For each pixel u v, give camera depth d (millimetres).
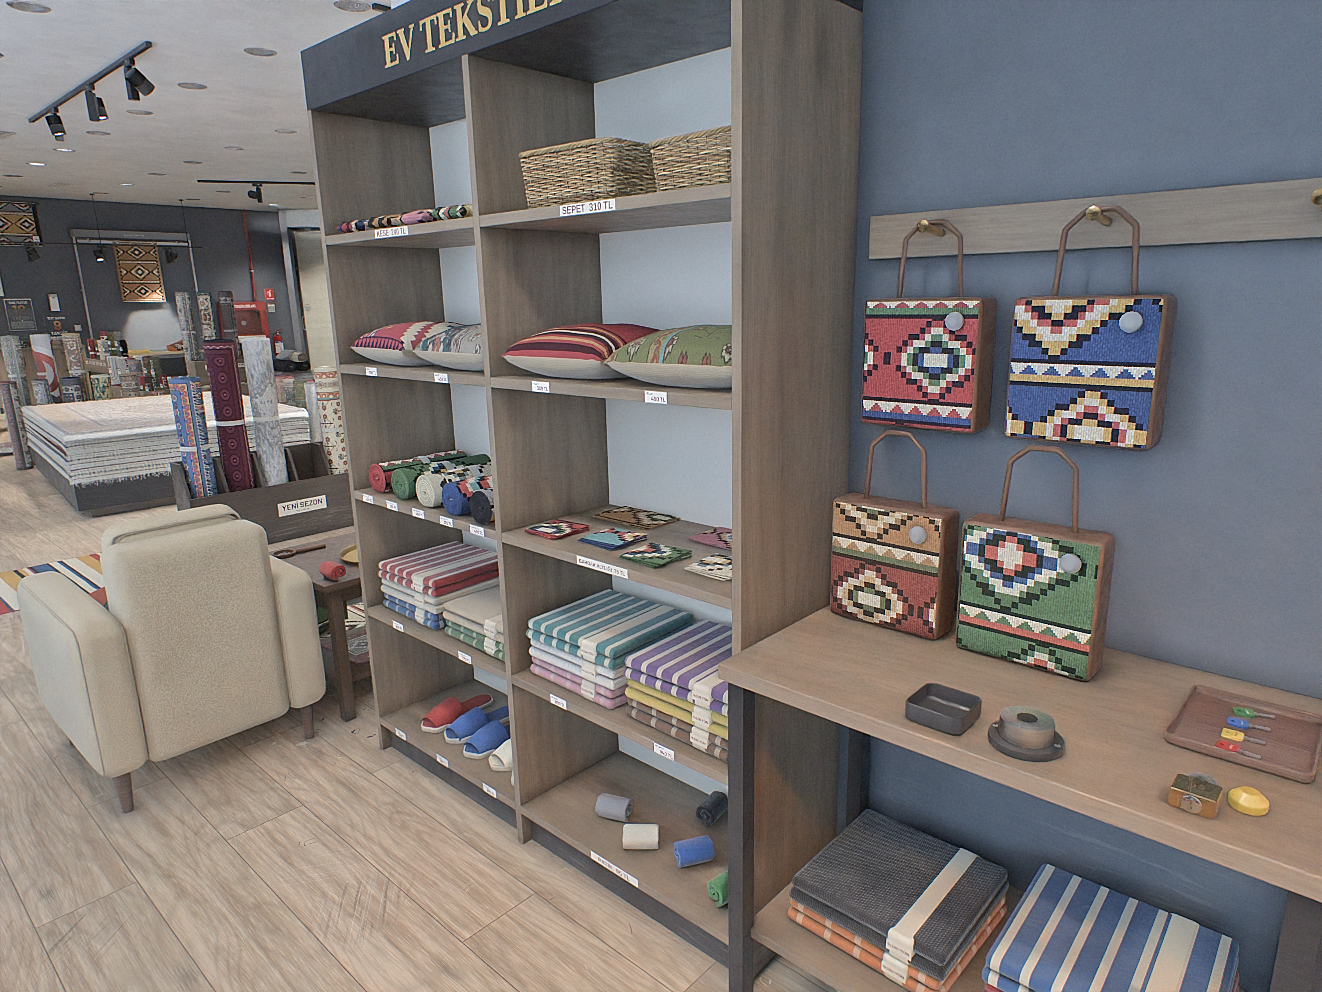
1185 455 1339
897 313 1519
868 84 1577
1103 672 1379
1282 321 1222
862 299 1670
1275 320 1228
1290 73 1164
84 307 12507
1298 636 1283
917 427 1538
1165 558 1388
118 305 12826
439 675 2834
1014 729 1138
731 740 1476
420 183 2519
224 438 4842
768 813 1725
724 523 2016
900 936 1413
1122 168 1323
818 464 1671
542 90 1923
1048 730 1129
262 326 14220
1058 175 1387
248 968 1831
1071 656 1346
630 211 1580
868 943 1470
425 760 2587
